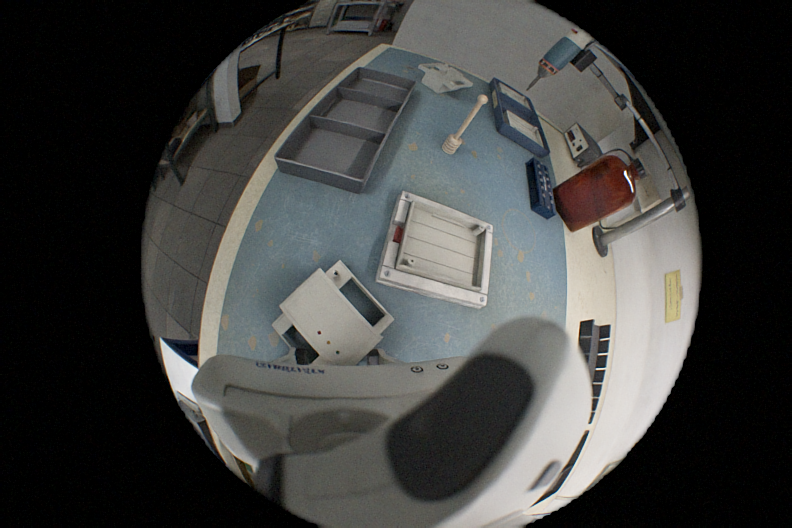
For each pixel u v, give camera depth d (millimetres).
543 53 780
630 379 265
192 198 809
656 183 275
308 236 213
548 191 334
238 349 155
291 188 218
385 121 282
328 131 248
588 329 291
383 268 213
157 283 540
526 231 315
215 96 605
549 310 293
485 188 309
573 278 336
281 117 1181
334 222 226
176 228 716
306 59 1443
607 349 294
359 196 243
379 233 239
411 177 272
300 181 223
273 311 182
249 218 194
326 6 1187
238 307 167
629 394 244
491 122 376
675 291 201
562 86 983
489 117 381
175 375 154
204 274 788
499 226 298
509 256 290
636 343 293
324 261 212
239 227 187
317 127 241
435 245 240
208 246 831
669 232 240
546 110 1265
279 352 173
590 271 366
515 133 358
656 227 290
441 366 144
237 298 169
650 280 298
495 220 298
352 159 248
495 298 265
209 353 137
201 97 475
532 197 341
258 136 1088
